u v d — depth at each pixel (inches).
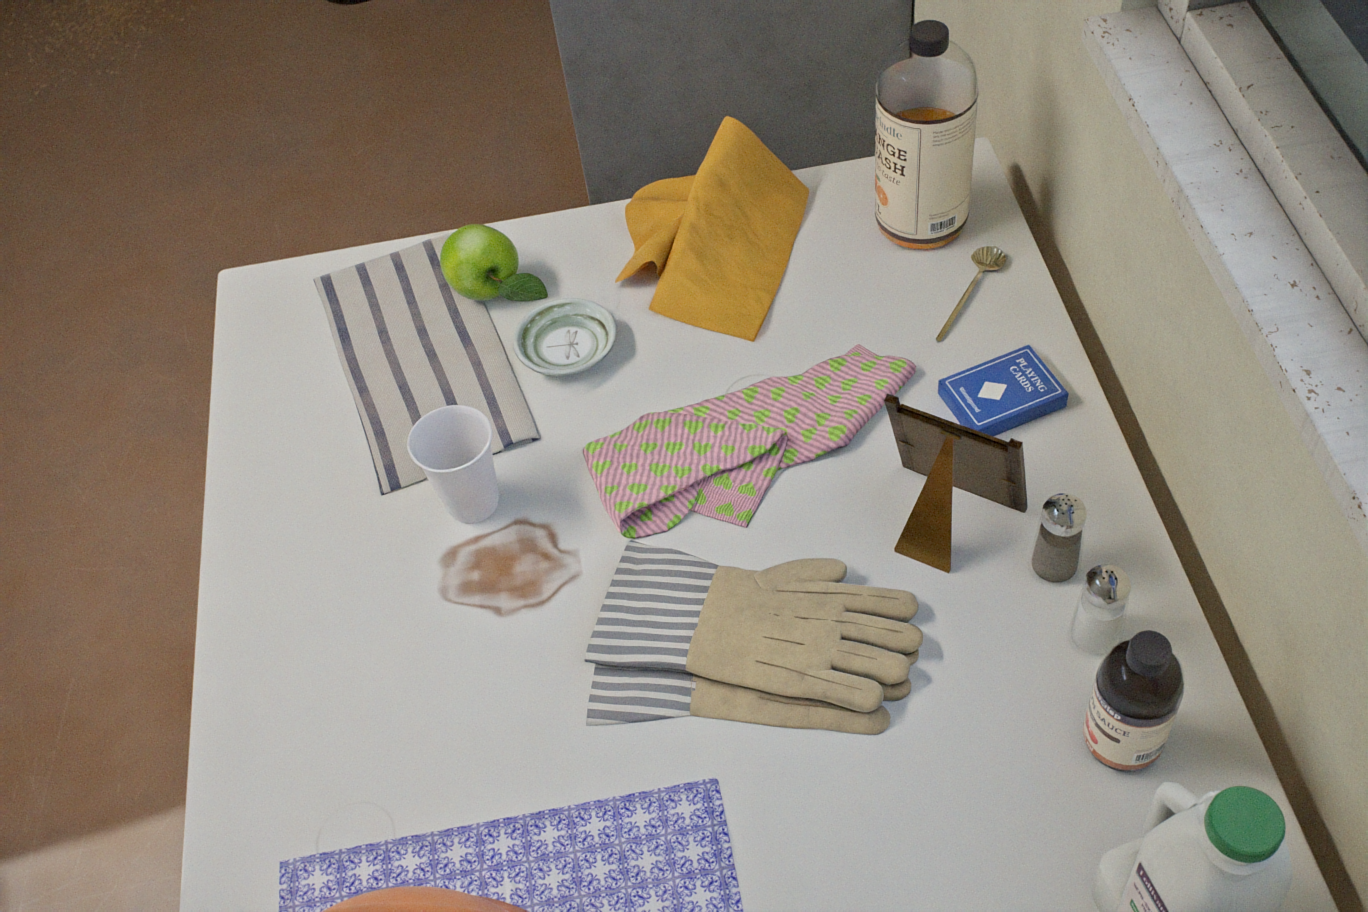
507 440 50.71
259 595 47.80
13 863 74.16
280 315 55.80
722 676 43.80
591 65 71.90
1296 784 43.07
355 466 50.87
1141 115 42.39
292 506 49.99
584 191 102.49
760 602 44.91
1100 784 41.46
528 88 110.22
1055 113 53.74
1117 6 45.70
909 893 39.94
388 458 50.79
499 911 36.90
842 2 71.52
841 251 55.57
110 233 103.68
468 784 43.00
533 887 40.85
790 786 42.17
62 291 100.32
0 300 100.25
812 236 56.20
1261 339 37.00
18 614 83.75
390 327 54.80
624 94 73.60
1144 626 44.50
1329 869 41.84
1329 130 39.72
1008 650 44.36
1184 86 43.00
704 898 40.27
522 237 57.45
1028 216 59.66
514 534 48.52
